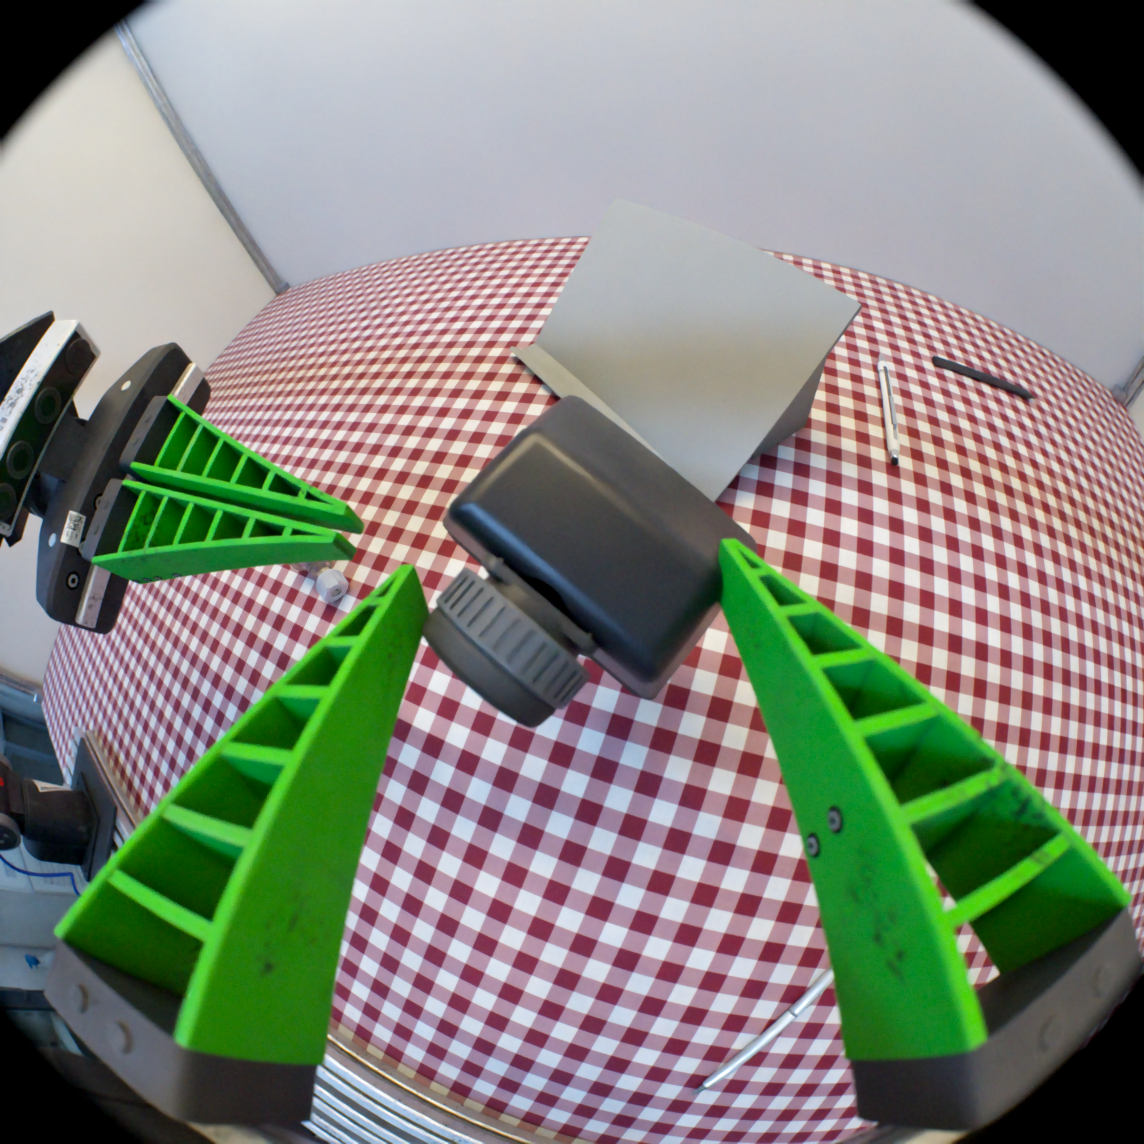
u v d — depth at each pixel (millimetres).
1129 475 179
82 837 195
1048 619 177
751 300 222
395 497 329
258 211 503
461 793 225
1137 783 89
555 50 234
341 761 65
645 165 358
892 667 58
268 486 121
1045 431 231
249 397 489
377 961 183
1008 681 174
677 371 271
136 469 115
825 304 188
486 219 491
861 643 64
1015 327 284
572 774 219
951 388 272
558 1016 157
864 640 65
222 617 320
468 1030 157
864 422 274
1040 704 159
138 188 293
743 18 142
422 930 191
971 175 171
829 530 246
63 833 174
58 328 74
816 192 305
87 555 103
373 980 177
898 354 298
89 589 109
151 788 261
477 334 408
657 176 368
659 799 204
